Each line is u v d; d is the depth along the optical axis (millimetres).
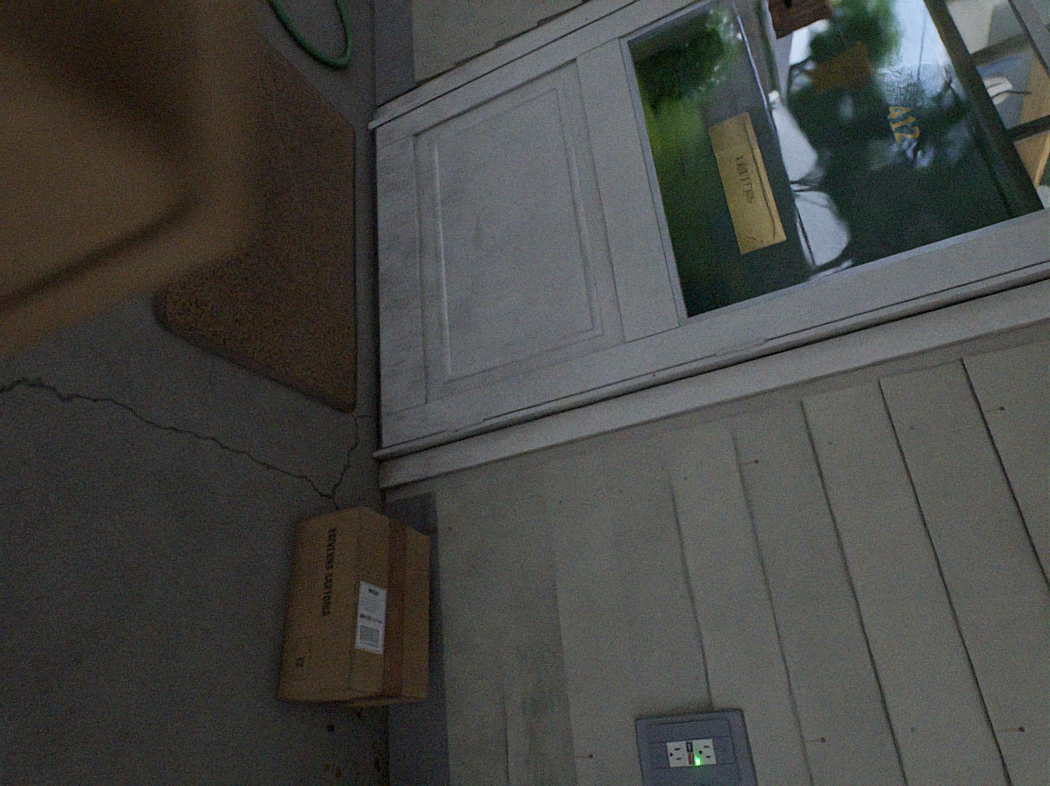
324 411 1337
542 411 1305
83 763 791
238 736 982
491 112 1623
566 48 1573
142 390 986
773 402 1159
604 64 1507
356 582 1080
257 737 1010
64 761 774
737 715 1005
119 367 963
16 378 834
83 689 811
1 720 730
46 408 857
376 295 1615
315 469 1271
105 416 925
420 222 1613
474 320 1452
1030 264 1020
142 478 951
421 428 1410
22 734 744
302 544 1163
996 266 1039
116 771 821
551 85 1565
